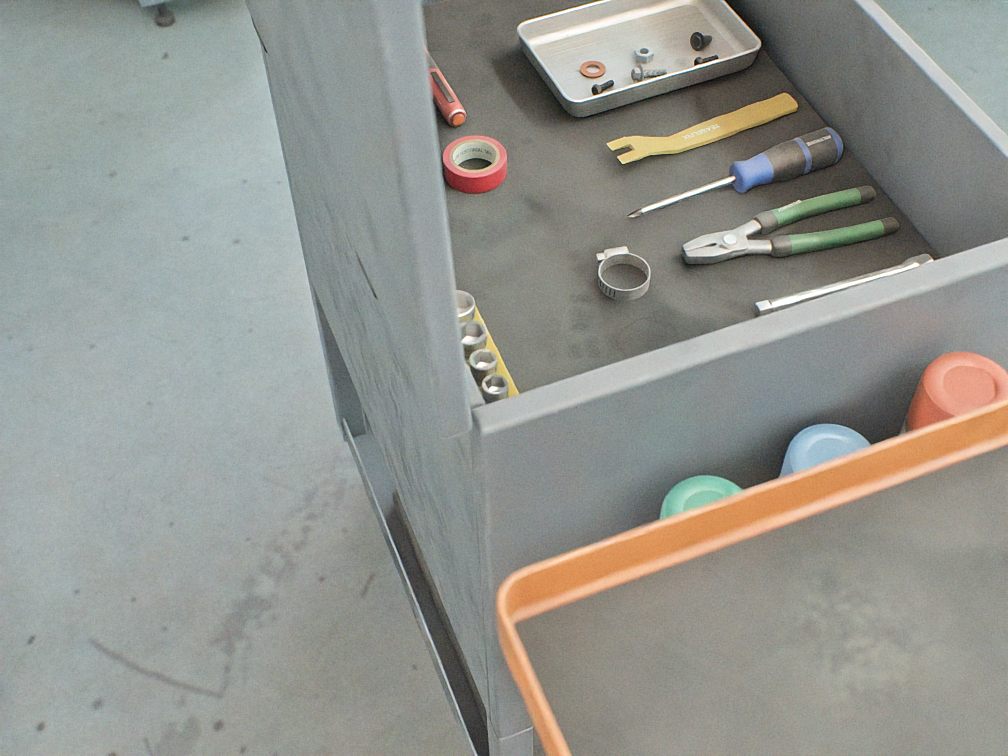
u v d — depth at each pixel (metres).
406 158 0.599
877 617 0.597
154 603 1.769
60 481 1.902
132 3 2.669
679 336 1.002
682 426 0.865
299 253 2.194
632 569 0.615
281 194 2.289
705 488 0.882
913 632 0.592
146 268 2.179
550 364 0.987
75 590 1.784
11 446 1.945
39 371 2.039
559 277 1.045
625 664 0.585
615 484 0.889
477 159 1.139
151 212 2.266
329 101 0.758
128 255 2.200
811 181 1.112
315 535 1.833
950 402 0.880
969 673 0.579
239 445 1.938
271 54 0.995
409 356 0.787
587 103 1.140
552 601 0.607
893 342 0.888
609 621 0.599
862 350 0.880
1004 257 0.870
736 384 0.852
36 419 1.977
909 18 2.580
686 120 1.167
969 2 2.610
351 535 1.832
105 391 2.010
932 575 0.611
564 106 1.154
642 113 1.174
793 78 1.195
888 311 0.856
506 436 0.797
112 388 2.013
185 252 2.201
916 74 1.010
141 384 2.017
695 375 0.825
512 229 1.082
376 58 0.561
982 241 0.993
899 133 1.057
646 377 0.810
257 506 1.867
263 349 2.058
